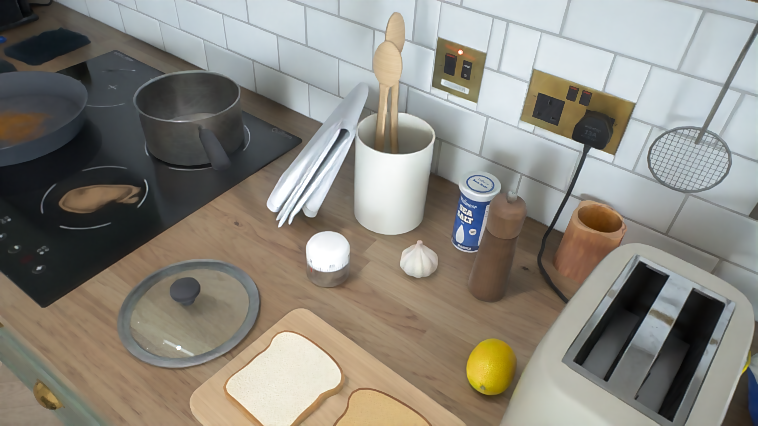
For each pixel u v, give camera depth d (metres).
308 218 0.896
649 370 0.528
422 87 0.913
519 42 0.770
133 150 1.002
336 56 0.991
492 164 0.910
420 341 0.727
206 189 0.929
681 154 0.719
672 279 0.570
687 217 0.759
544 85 0.784
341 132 0.818
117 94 1.146
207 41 1.195
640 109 0.720
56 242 0.820
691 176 0.690
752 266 0.741
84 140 1.018
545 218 0.903
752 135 0.657
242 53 1.143
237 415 0.618
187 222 0.875
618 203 0.810
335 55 0.991
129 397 0.647
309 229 0.877
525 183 0.891
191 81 1.052
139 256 0.815
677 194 0.751
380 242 0.863
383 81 0.785
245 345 0.709
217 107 1.088
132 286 0.772
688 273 0.579
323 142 0.777
